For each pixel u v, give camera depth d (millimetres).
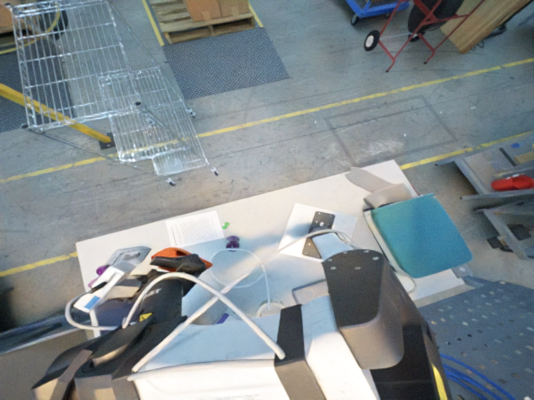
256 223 552
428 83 1806
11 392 696
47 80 1698
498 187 1299
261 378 97
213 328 149
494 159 1347
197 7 1592
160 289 257
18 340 825
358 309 95
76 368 158
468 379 234
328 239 343
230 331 138
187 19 1861
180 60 1763
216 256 527
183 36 1792
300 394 85
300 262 526
